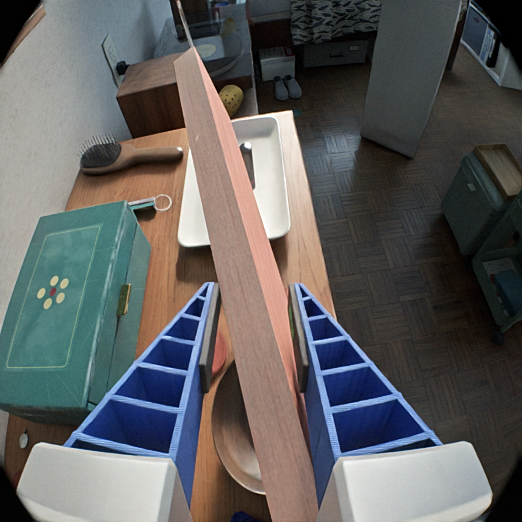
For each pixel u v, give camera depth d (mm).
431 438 50
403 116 1492
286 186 447
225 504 257
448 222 1364
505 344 1094
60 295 278
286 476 72
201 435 290
